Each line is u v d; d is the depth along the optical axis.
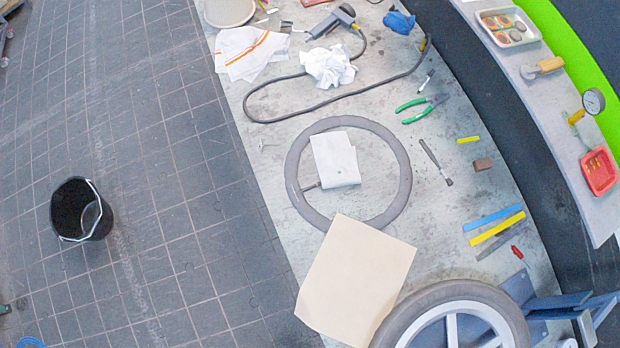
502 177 0.926
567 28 0.545
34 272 1.624
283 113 0.981
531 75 0.575
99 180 1.817
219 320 1.596
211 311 1.609
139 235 1.722
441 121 0.979
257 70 1.022
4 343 1.450
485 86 0.912
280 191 0.909
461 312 0.730
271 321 1.601
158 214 1.761
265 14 1.104
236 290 1.647
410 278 0.840
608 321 0.622
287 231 0.877
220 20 1.032
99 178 1.821
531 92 0.578
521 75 0.590
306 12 1.107
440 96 0.993
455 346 0.707
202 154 1.869
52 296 1.587
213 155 1.868
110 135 1.908
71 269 1.646
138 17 2.218
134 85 2.021
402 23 1.054
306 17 1.099
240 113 0.981
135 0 2.284
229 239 1.726
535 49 0.616
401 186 0.908
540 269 0.838
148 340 1.546
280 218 0.887
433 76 1.030
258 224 1.752
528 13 0.635
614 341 0.596
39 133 1.919
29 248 1.670
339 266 0.849
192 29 2.159
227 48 1.035
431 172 0.929
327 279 0.838
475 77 0.940
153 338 1.551
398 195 0.900
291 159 0.928
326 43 1.063
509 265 0.845
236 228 1.744
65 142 1.896
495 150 0.953
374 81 1.018
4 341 1.455
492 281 0.832
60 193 1.545
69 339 1.513
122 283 1.637
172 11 2.224
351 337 0.793
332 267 0.848
